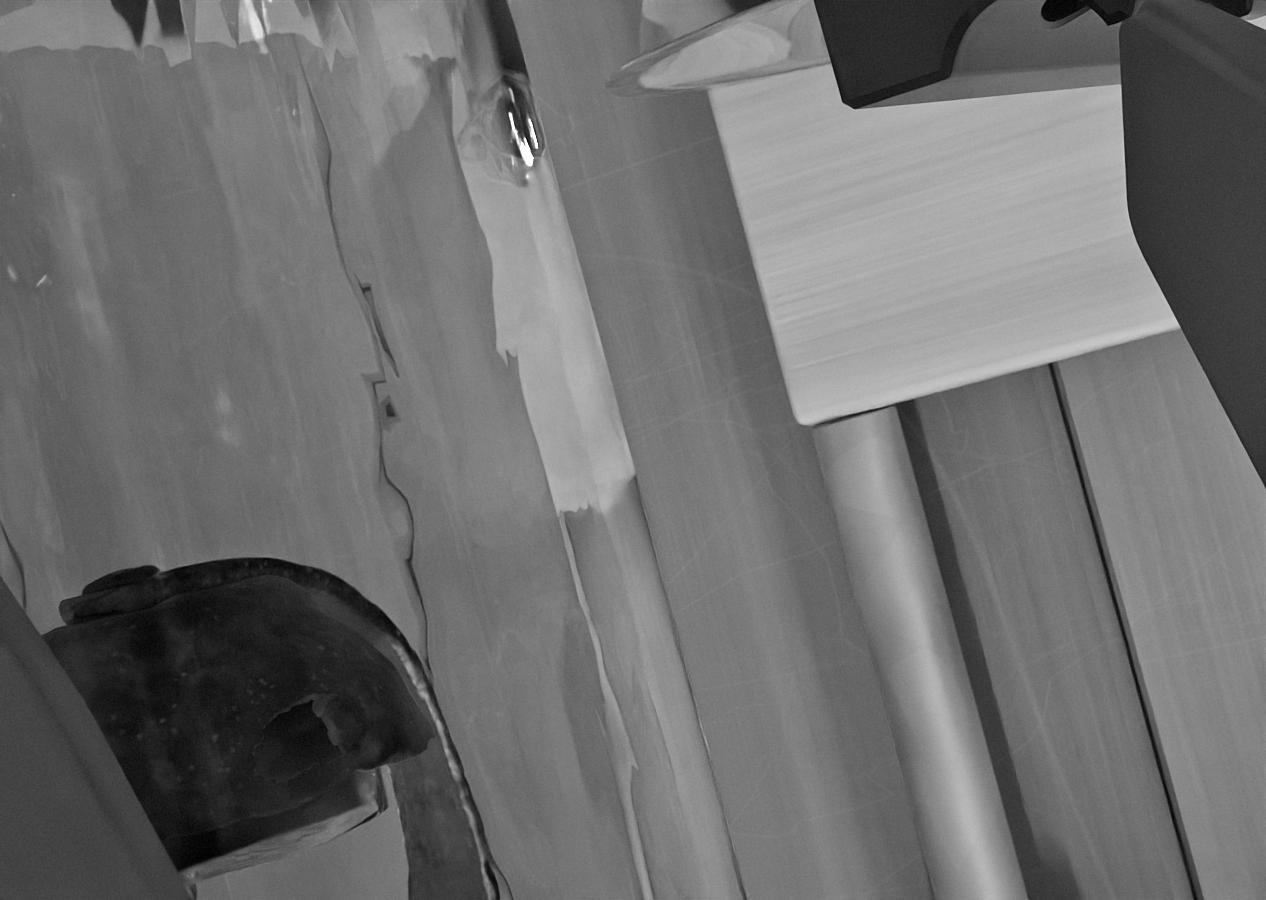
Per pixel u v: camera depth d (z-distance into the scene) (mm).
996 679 677
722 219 701
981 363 648
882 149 655
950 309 650
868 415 666
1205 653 654
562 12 716
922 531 668
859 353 661
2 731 112
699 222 703
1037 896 676
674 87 490
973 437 675
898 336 657
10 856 107
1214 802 655
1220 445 649
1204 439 650
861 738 693
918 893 690
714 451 706
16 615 118
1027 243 641
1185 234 147
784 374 671
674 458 711
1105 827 667
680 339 708
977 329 648
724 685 709
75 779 110
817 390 666
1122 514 660
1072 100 634
